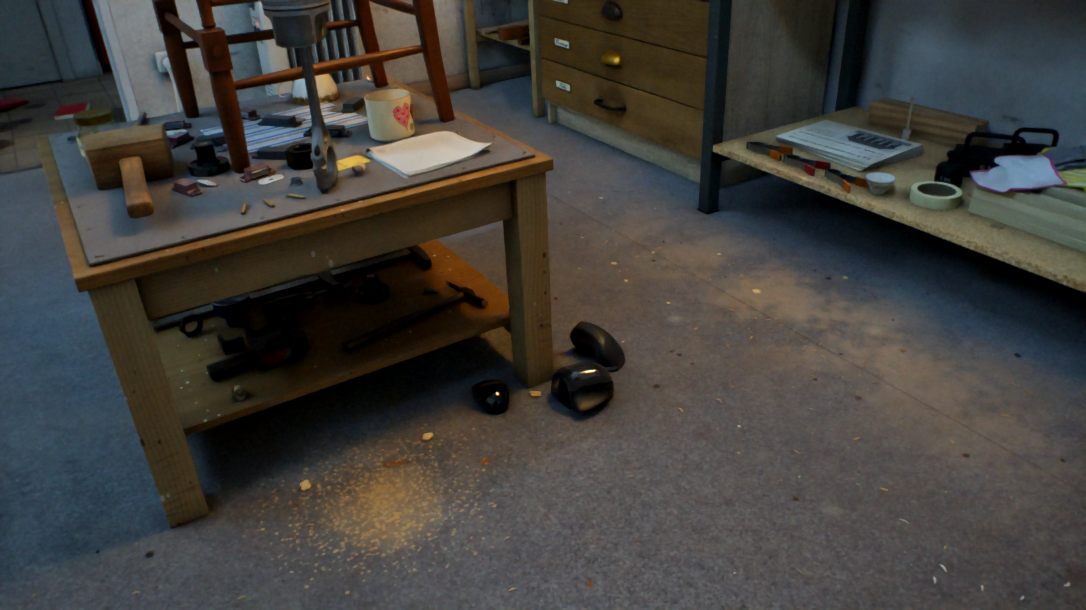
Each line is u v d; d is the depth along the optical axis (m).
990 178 1.699
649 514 1.289
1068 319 1.734
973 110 2.166
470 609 1.143
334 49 3.023
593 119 2.820
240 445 1.482
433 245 1.880
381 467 1.413
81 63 4.017
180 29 1.464
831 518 1.265
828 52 2.473
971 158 1.897
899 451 1.393
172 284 1.172
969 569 1.168
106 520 1.328
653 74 2.447
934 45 2.206
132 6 2.805
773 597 1.140
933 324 1.739
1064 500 1.277
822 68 2.486
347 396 1.600
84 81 3.982
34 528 1.319
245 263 1.217
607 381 1.517
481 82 3.603
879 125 2.260
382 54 1.459
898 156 2.023
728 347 1.695
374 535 1.274
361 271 1.780
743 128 2.409
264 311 1.613
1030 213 1.637
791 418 1.483
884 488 1.314
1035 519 1.245
